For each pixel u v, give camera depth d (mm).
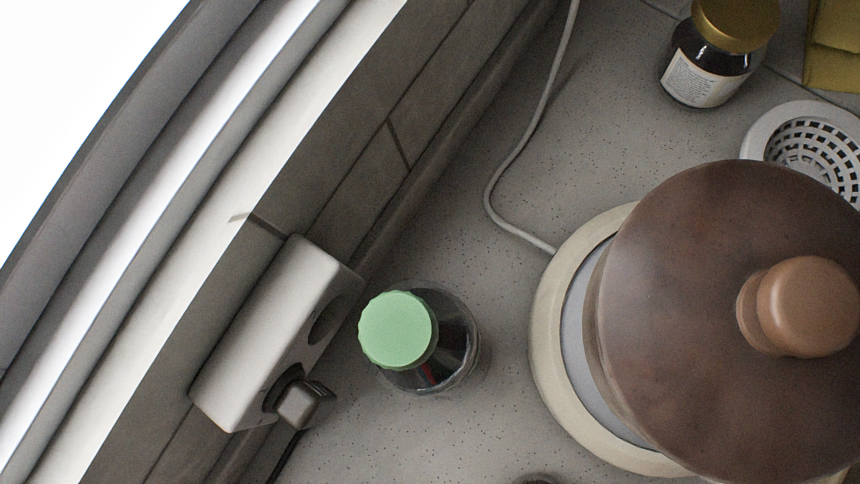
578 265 367
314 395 304
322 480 434
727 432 212
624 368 231
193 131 247
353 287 336
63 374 231
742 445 211
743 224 227
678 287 226
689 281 225
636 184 451
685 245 231
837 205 231
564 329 364
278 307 295
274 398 304
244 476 444
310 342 329
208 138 244
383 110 323
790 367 206
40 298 230
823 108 405
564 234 451
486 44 417
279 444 447
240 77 250
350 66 266
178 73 236
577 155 465
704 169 246
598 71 480
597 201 453
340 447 439
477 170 475
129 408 249
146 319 252
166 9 219
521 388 428
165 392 274
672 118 459
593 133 467
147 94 227
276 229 289
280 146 262
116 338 253
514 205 463
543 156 469
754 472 211
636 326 230
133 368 248
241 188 260
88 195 227
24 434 226
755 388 209
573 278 371
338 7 269
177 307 251
